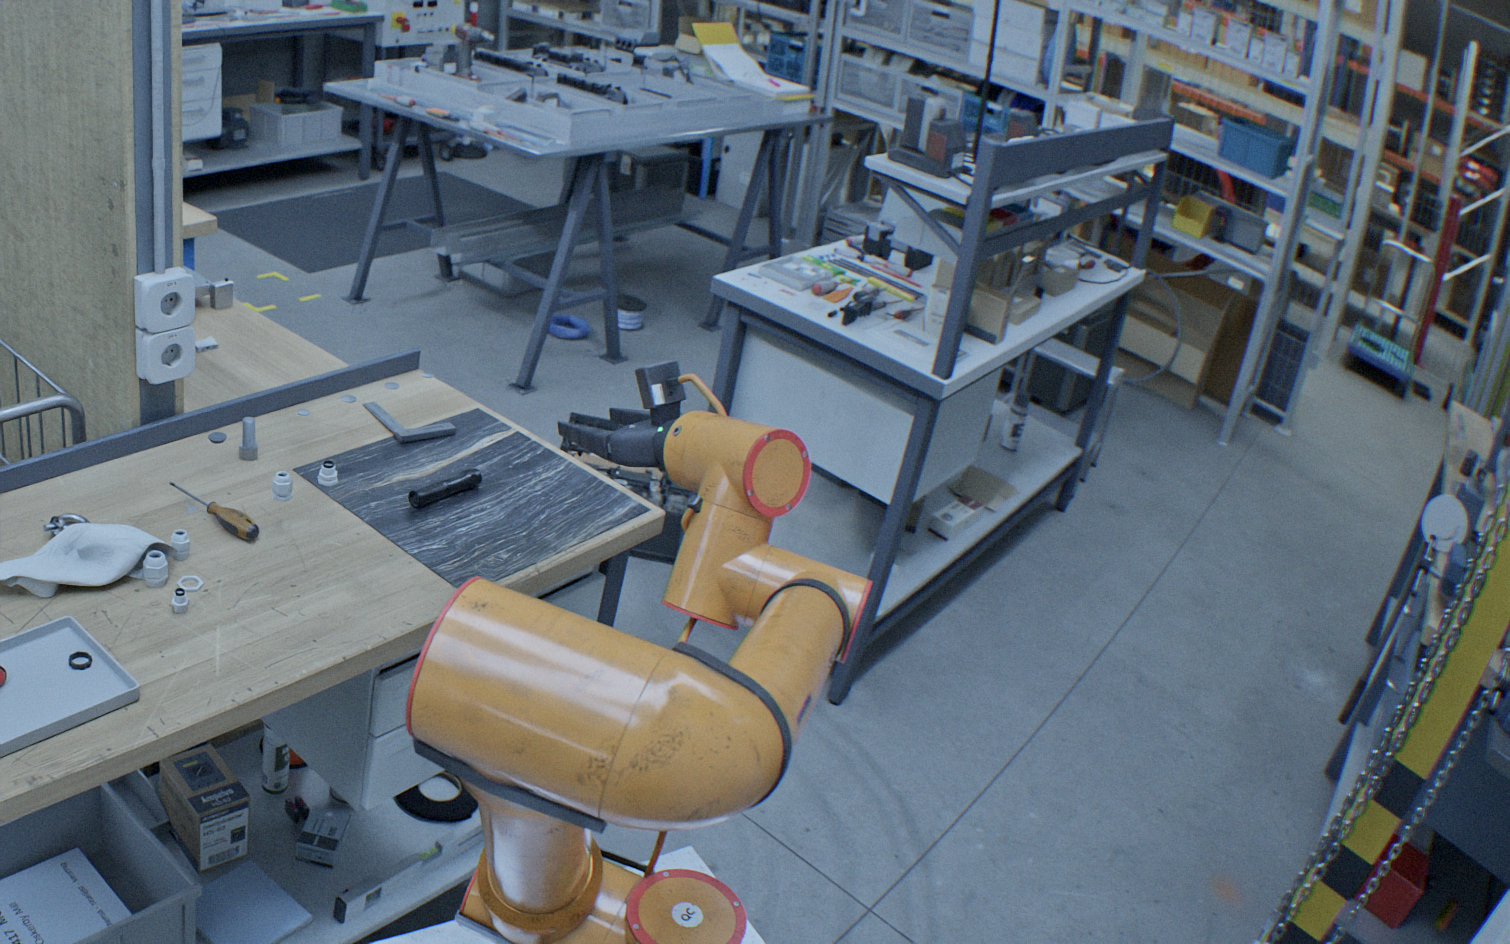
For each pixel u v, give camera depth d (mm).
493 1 7175
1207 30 3509
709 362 4441
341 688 1724
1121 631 2902
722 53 4664
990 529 2964
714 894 1019
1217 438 3983
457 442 1990
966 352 2351
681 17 6021
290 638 1552
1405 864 1630
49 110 1923
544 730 720
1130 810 2294
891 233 2863
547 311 4089
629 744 691
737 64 4643
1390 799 1019
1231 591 3033
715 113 4135
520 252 4546
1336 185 5000
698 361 4447
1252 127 3680
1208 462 3797
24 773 1339
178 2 1689
